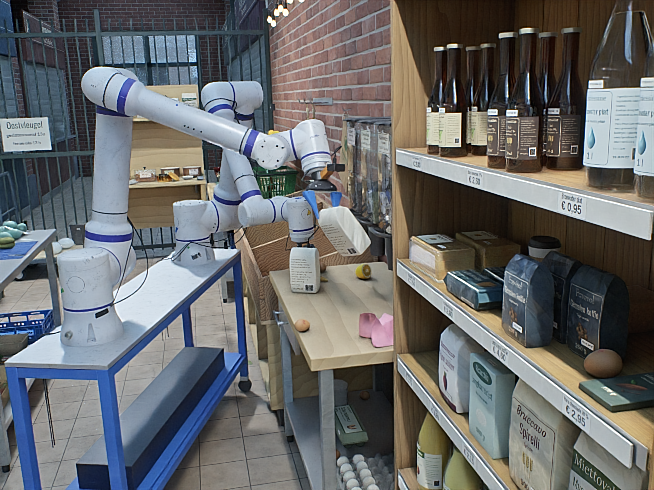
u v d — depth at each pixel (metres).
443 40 1.551
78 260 2.010
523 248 1.617
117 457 1.972
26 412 2.001
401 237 1.639
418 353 1.710
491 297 1.228
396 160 1.560
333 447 1.949
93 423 3.176
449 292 1.362
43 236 3.699
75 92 13.533
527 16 1.513
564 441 0.990
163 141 6.311
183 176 6.155
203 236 3.036
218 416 3.205
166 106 1.979
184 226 2.996
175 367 3.013
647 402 0.845
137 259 6.457
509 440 1.127
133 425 2.485
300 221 2.556
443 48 1.357
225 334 4.319
